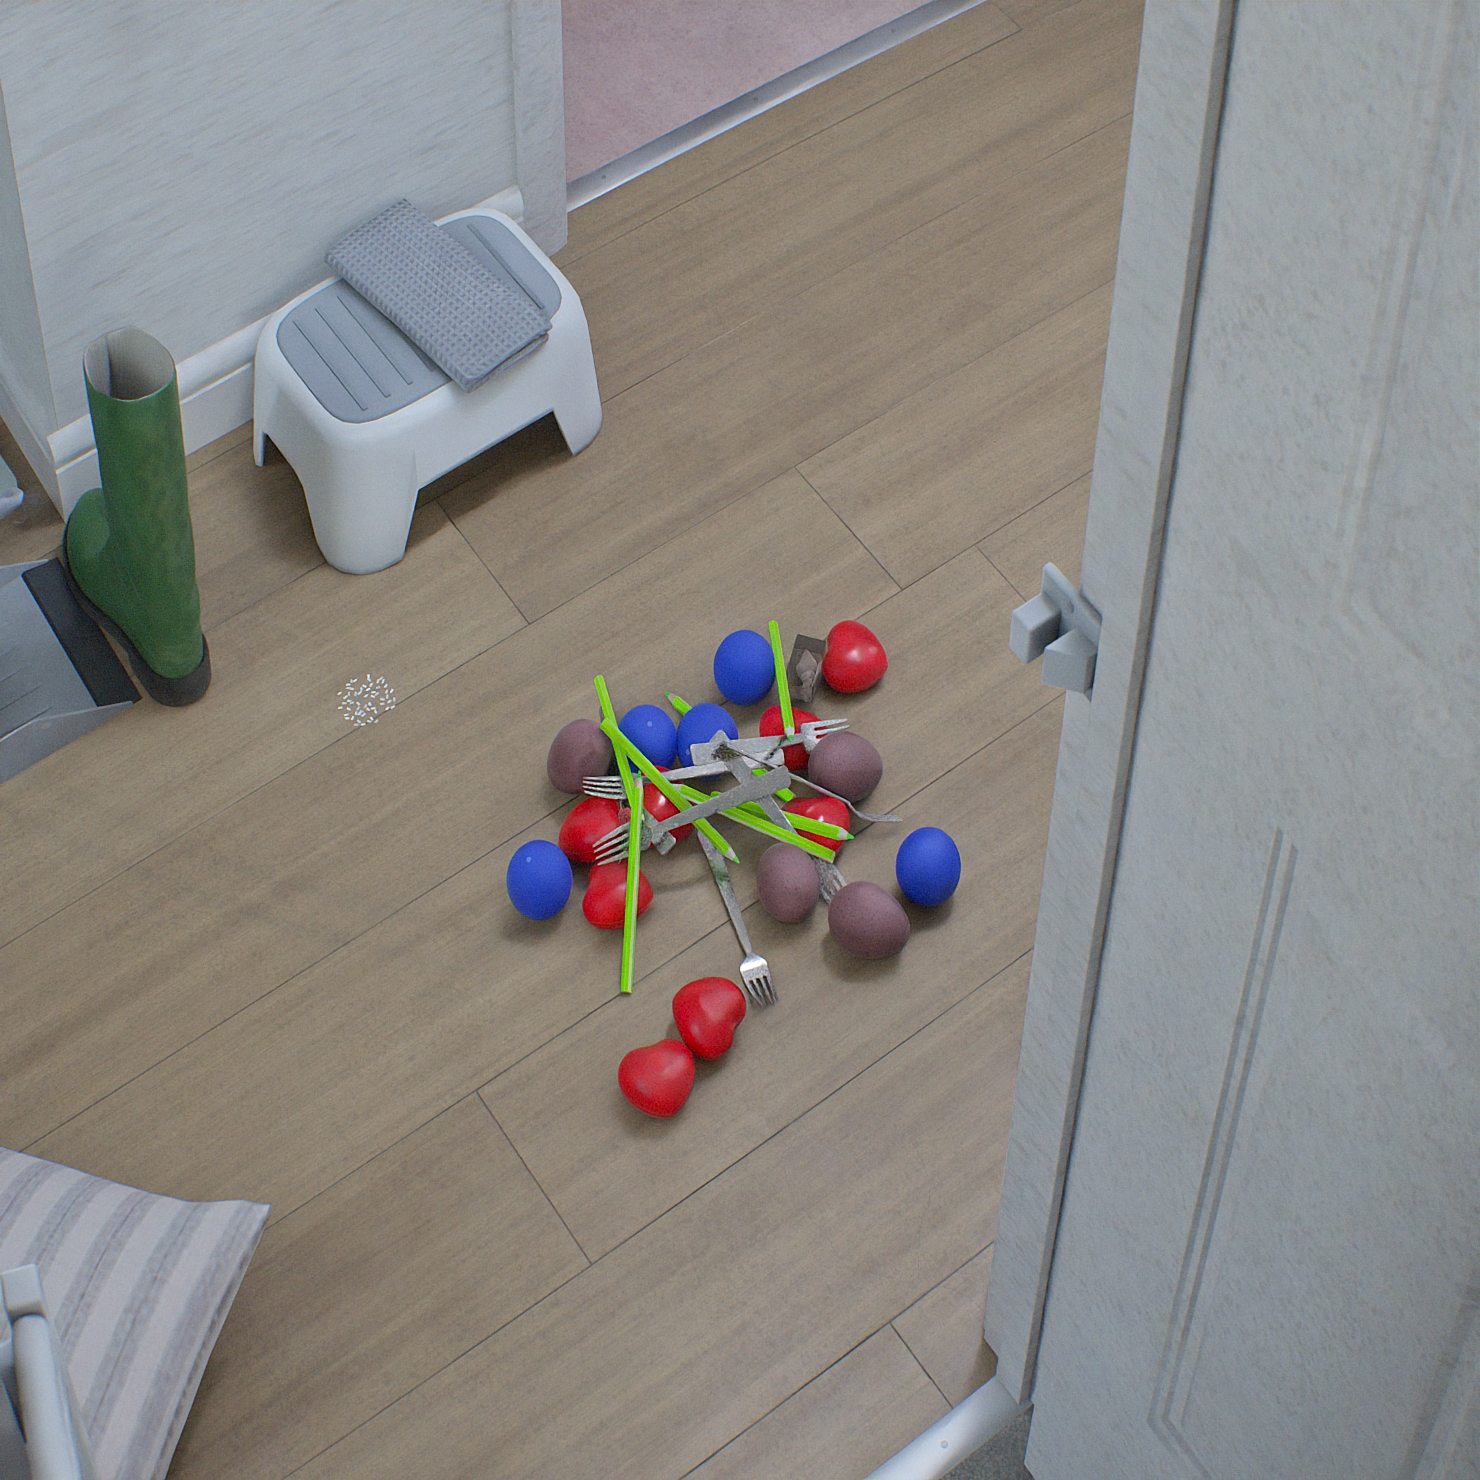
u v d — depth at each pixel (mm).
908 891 2510
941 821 2600
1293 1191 1666
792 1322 2275
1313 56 1270
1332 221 1303
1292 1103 1632
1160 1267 1855
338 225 2868
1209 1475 1921
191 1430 2198
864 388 2957
